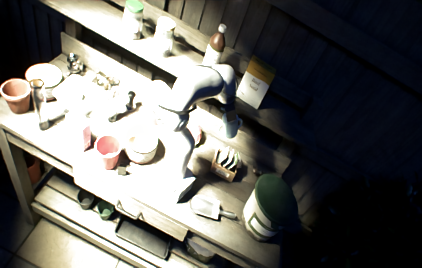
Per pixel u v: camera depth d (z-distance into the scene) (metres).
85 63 1.343
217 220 1.082
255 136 1.476
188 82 0.684
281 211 0.994
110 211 1.550
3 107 1.025
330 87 1.191
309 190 1.599
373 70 1.093
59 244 1.555
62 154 0.999
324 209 1.519
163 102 0.741
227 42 1.202
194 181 1.162
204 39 1.163
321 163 1.416
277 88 1.201
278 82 1.183
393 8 0.948
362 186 1.306
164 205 1.032
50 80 1.191
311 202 1.642
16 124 1.001
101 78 1.265
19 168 1.218
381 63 1.043
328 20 1.009
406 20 0.960
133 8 1.009
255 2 1.075
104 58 1.291
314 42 1.097
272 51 1.165
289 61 1.169
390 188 1.125
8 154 1.132
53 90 1.096
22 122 1.017
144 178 1.074
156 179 1.087
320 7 0.991
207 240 1.079
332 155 1.387
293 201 1.051
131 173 1.064
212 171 1.228
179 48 1.197
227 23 1.155
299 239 1.828
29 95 1.010
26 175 1.293
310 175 1.523
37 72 1.147
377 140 1.279
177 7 1.171
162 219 1.045
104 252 1.624
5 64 1.665
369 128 1.252
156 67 1.357
